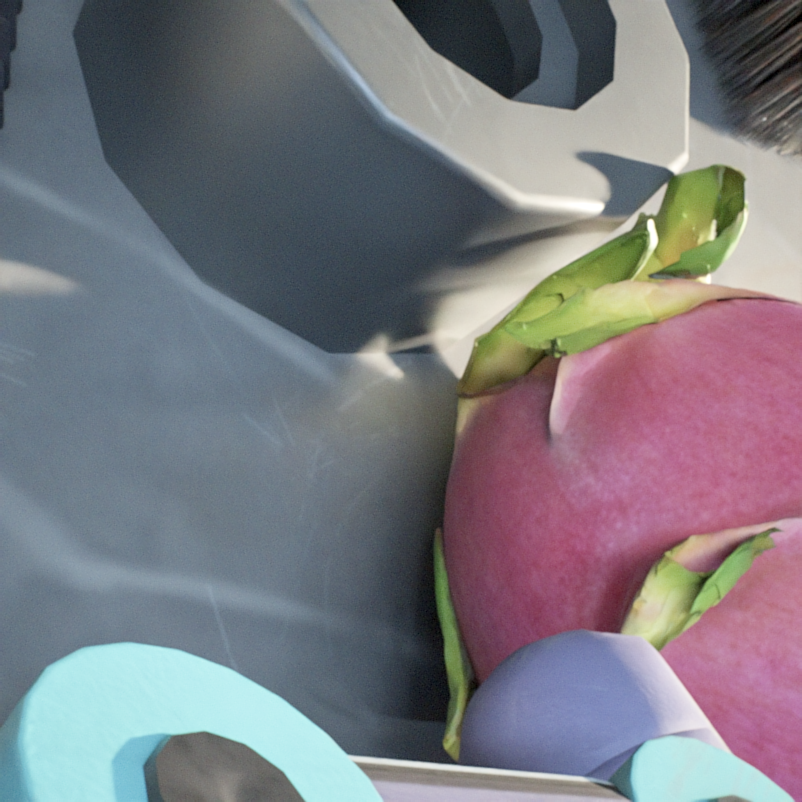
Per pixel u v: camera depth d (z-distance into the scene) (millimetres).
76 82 227
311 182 209
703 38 334
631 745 98
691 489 171
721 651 161
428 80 207
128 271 219
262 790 55
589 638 104
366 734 211
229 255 222
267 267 222
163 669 58
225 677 60
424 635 224
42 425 201
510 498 188
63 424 203
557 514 181
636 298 189
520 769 99
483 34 269
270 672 206
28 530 194
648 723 99
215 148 214
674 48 245
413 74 205
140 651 58
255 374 225
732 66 337
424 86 206
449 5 270
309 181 209
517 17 244
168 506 208
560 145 217
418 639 223
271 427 223
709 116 323
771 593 160
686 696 103
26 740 51
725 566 157
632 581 169
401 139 201
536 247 221
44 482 198
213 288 227
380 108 200
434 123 204
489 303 235
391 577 225
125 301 217
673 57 244
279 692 206
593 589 174
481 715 103
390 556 226
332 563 220
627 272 210
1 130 216
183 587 204
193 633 202
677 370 182
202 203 220
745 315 187
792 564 161
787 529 162
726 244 223
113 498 203
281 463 222
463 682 195
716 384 178
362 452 231
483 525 191
